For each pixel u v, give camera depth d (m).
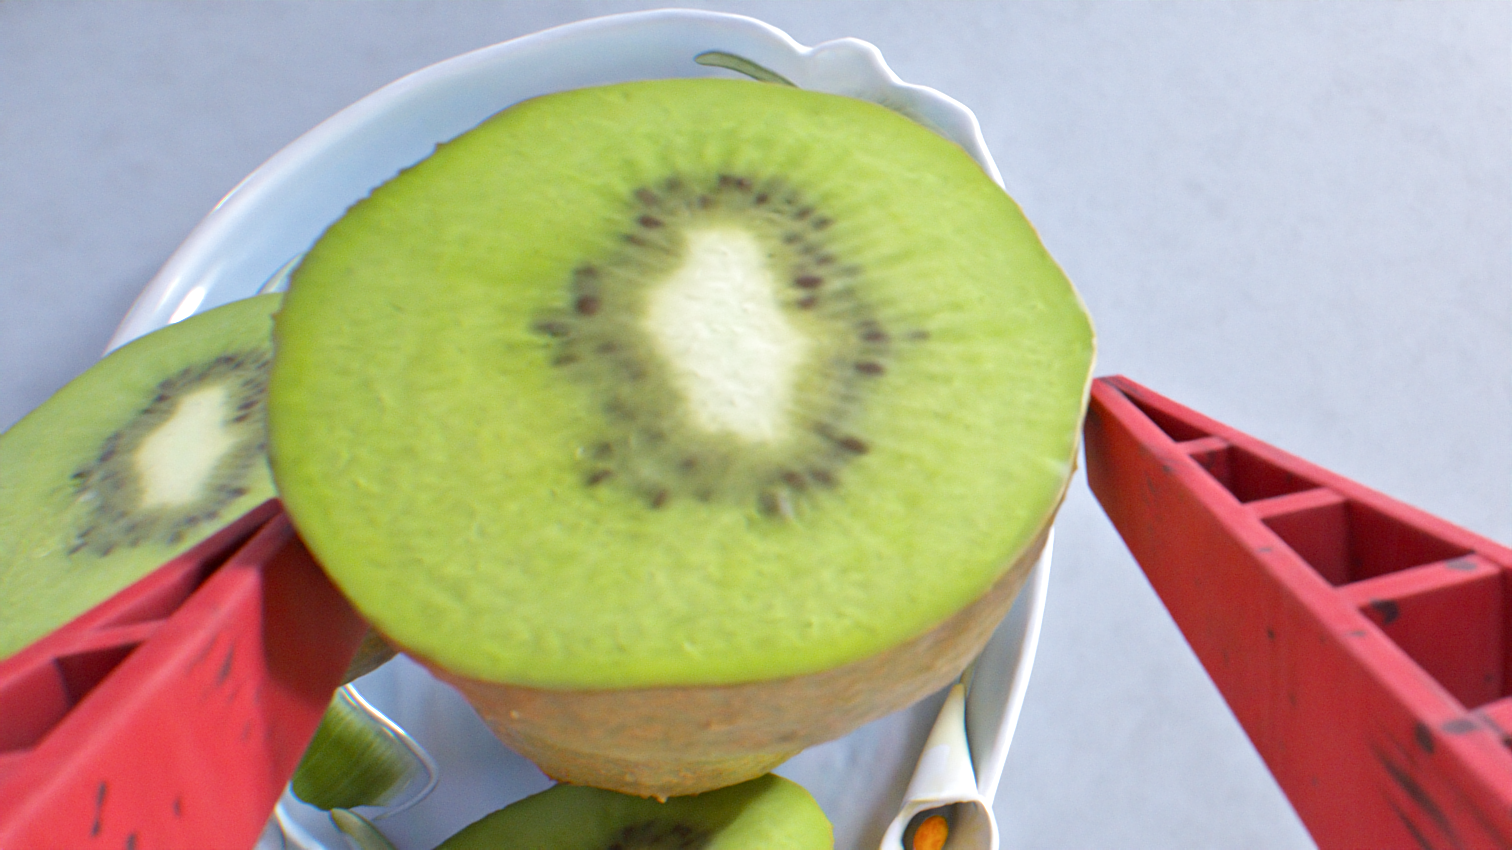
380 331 0.085
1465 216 0.272
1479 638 0.071
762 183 0.103
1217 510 0.080
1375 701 0.059
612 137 0.101
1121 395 0.108
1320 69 0.265
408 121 0.190
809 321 0.095
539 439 0.083
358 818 0.170
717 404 0.089
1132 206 0.242
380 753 0.174
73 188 0.179
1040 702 0.215
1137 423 0.099
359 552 0.076
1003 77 0.238
